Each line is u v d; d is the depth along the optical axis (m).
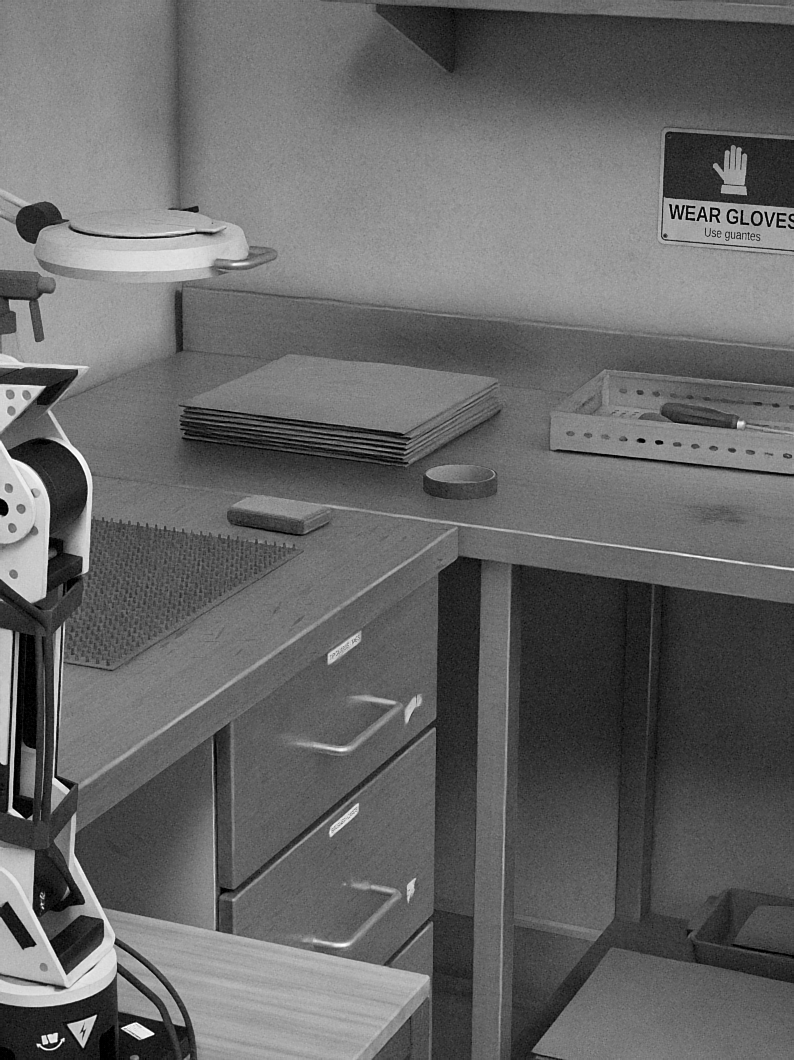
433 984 3.643
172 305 3.492
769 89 3.092
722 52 3.103
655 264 3.214
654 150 3.174
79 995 1.554
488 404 3.139
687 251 3.192
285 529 2.667
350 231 3.380
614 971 3.162
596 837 3.477
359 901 2.639
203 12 3.381
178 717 2.158
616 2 2.850
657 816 3.429
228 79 3.393
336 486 2.850
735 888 3.367
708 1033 3.006
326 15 3.309
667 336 3.207
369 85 3.310
